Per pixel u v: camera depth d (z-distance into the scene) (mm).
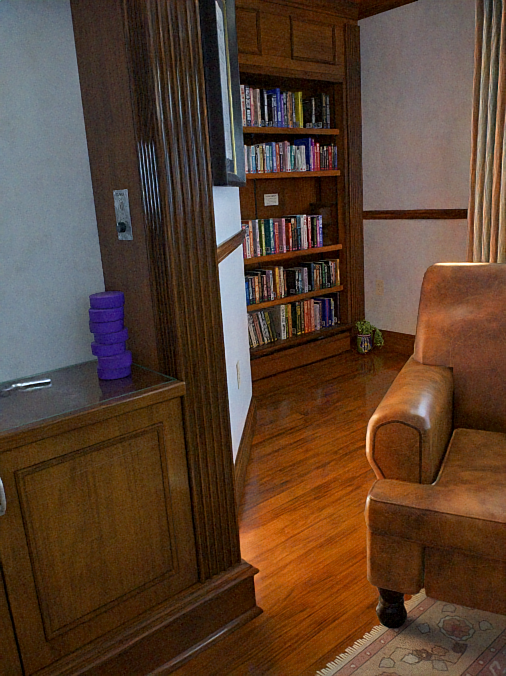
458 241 3637
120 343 1444
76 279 1577
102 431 1298
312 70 3668
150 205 1359
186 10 1259
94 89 1441
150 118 1274
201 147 1347
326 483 2392
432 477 1533
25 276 1487
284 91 3616
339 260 4201
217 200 2114
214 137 1943
